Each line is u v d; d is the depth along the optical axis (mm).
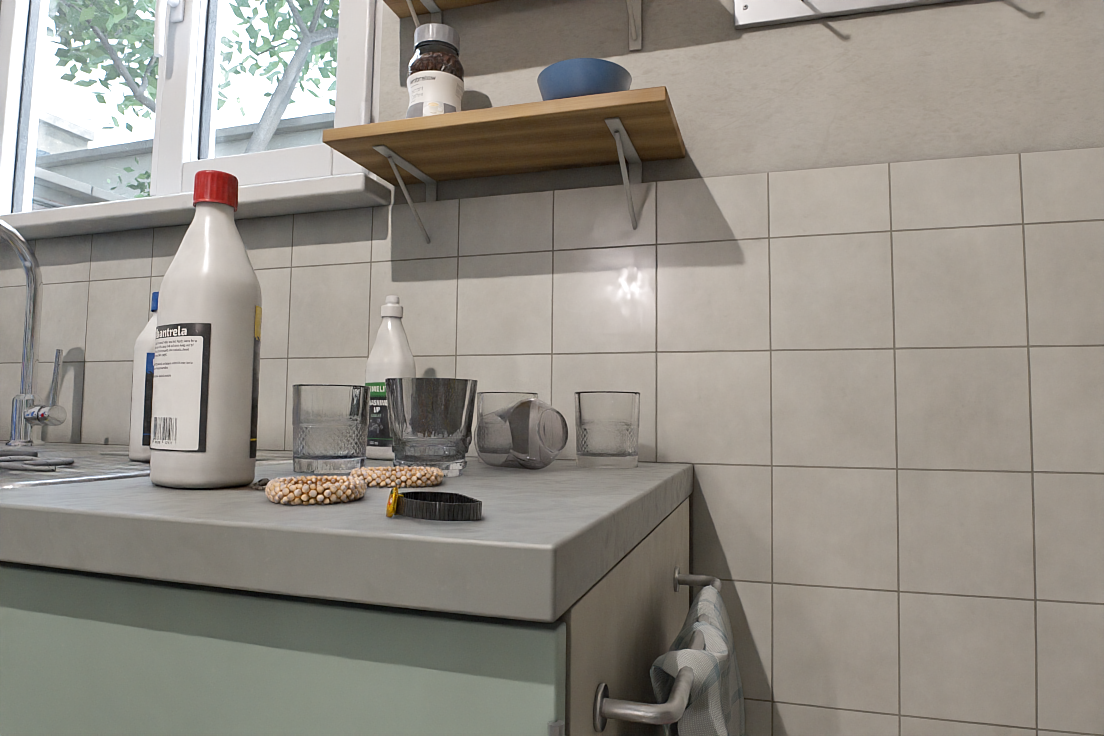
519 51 1068
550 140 923
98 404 1257
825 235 911
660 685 493
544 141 927
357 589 368
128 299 1253
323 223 1141
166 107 1301
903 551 858
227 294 564
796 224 923
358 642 386
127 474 638
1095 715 785
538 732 353
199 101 1319
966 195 865
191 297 556
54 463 768
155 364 577
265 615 405
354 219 1124
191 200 1134
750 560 910
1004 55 869
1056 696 798
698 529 933
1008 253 847
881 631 859
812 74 938
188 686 418
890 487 868
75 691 444
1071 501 809
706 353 946
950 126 883
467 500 440
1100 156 824
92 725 438
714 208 956
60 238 1316
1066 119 844
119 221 1210
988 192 858
